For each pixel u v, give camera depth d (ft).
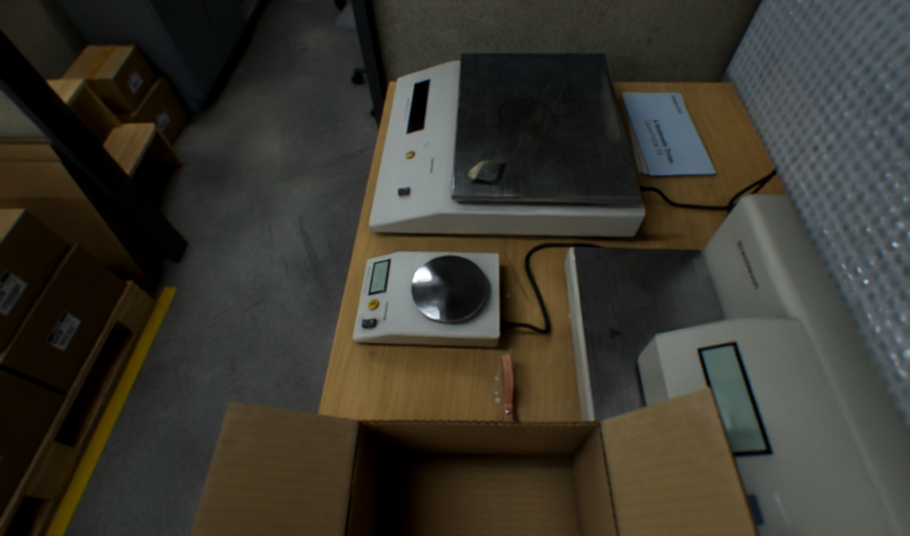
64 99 5.502
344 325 2.003
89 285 4.634
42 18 6.101
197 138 7.266
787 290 1.436
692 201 2.354
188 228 6.193
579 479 1.530
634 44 3.247
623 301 1.835
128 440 4.605
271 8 9.611
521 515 1.552
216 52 7.661
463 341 1.861
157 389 4.903
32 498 4.258
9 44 3.695
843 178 2.123
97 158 4.572
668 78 3.456
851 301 1.398
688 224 2.268
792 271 1.466
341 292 5.535
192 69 7.034
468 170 2.142
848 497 1.097
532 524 1.536
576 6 3.048
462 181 2.102
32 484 4.039
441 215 2.113
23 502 4.241
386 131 2.744
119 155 5.965
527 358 1.890
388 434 1.435
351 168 6.768
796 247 1.520
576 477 1.570
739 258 1.676
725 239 1.774
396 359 1.905
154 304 5.517
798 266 1.477
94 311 4.703
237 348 5.151
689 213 2.309
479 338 1.830
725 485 0.949
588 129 2.283
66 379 4.399
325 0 9.745
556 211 2.075
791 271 1.467
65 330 4.369
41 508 4.208
